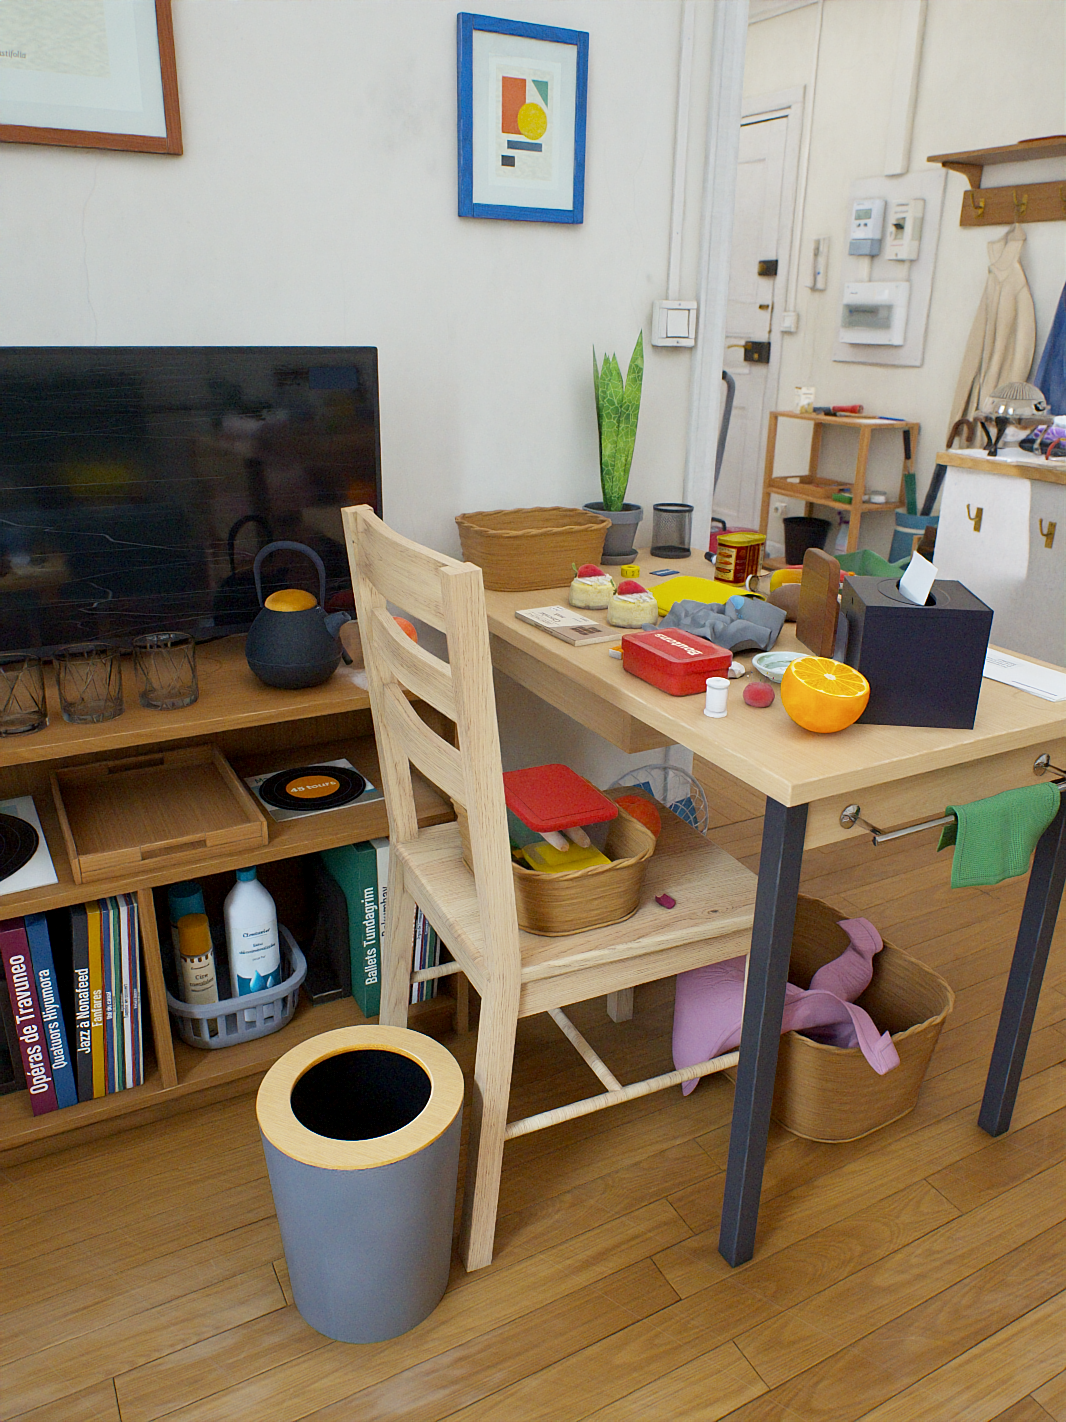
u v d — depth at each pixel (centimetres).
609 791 173.8
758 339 518.2
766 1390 124.3
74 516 148.1
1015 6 372.9
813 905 192.8
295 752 190.2
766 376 517.3
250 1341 129.0
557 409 199.0
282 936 183.9
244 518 159.7
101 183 152.0
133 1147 158.6
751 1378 125.7
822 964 192.8
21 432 141.6
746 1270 140.2
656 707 129.9
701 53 189.9
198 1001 167.6
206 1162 156.1
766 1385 125.0
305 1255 124.6
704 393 212.5
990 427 286.0
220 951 195.4
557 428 200.3
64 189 150.1
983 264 401.3
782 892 120.3
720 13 187.3
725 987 164.6
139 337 160.9
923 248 422.4
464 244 180.4
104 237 154.4
